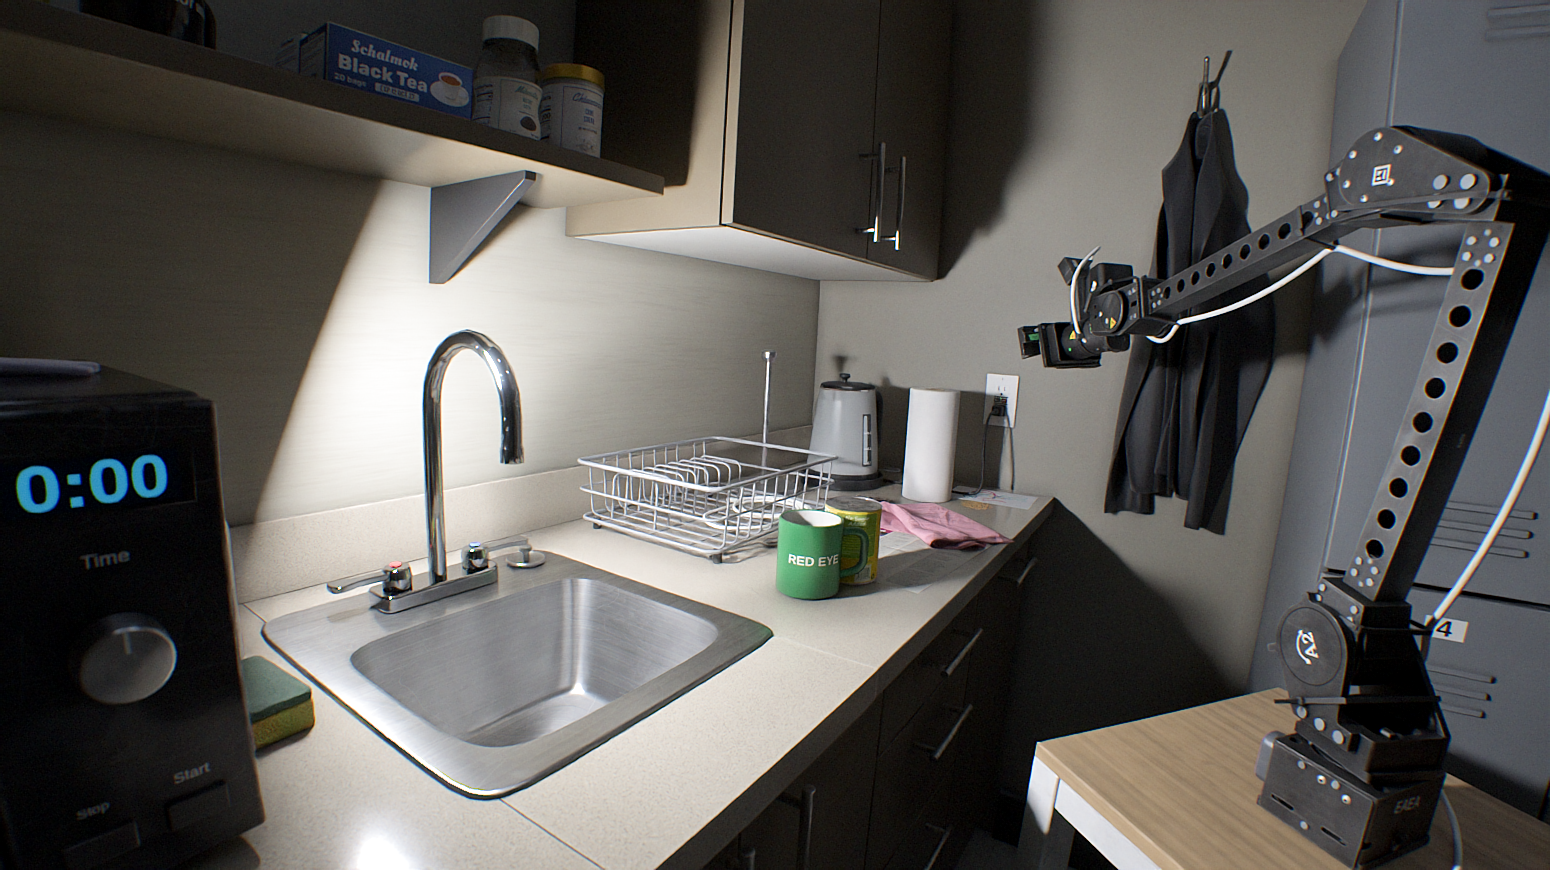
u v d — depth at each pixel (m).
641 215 0.934
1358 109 0.912
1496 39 0.683
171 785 0.320
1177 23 1.222
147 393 0.324
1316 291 1.131
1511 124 0.686
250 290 0.668
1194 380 1.181
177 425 0.311
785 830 0.619
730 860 0.489
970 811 1.388
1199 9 1.198
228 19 0.610
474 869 0.367
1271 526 1.228
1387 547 0.473
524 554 0.872
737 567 0.925
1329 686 0.489
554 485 1.052
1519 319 0.701
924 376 1.589
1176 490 1.260
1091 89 1.323
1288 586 1.036
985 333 1.501
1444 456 0.442
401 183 0.794
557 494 1.060
